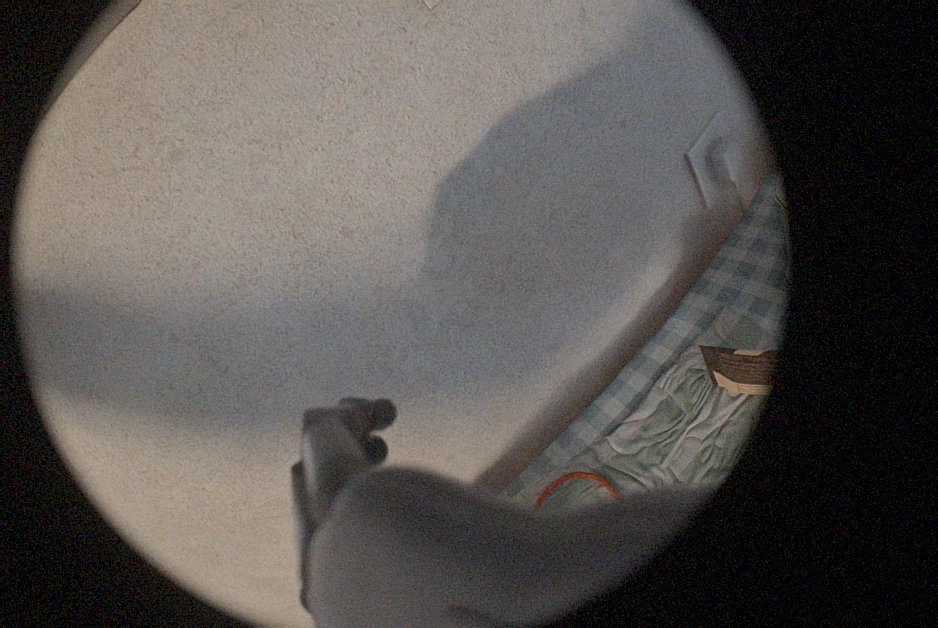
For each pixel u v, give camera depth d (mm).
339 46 232
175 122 217
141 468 266
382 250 276
